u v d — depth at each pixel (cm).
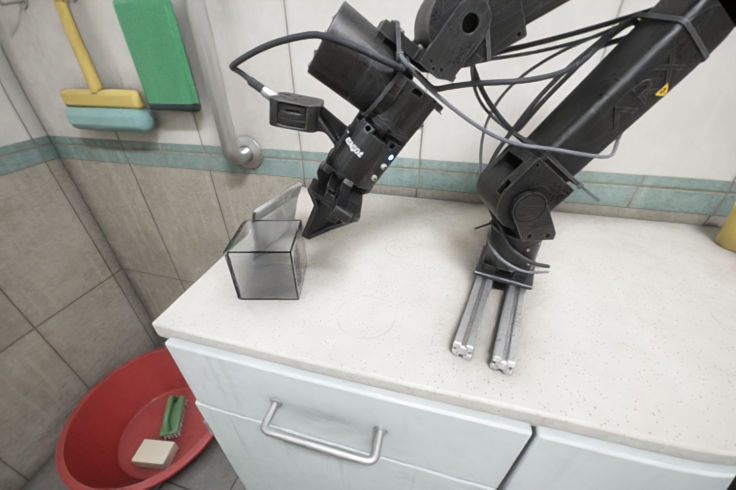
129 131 70.7
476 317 34.2
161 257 100.0
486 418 28.8
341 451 32.3
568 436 27.4
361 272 44.5
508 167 33.8
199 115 68.1
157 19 55.2
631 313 36.9
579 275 43.0
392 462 38.2
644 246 48.5
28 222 82.3
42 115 80.1
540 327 35.4
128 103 66.3
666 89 27.1
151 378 109.4
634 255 46.6
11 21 67.4
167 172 79.5
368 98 26.8
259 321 37.0
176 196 83.4
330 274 44.2
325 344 34.1
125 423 102.1
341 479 46.0
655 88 27.1
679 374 30.2
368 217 58.0
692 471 24.9
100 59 66.9
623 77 26.8
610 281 41.8
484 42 24.4
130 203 89.8
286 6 52.3
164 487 88.3
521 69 48.6
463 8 22.6
